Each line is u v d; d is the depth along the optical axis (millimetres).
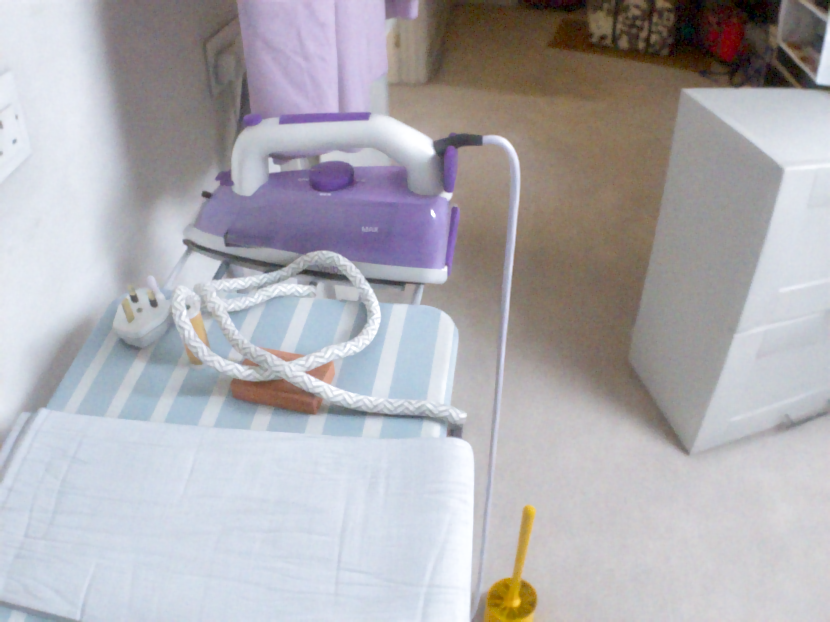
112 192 707
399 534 425
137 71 722
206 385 539
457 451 472
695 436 1523
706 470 1531
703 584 1302
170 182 848
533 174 2590
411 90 3245
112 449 475
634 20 3612
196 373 549
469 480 459
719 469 1531
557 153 2726
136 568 401
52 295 609
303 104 639
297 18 588
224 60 922
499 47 3756
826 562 1302
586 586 1322
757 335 1340
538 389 1750
